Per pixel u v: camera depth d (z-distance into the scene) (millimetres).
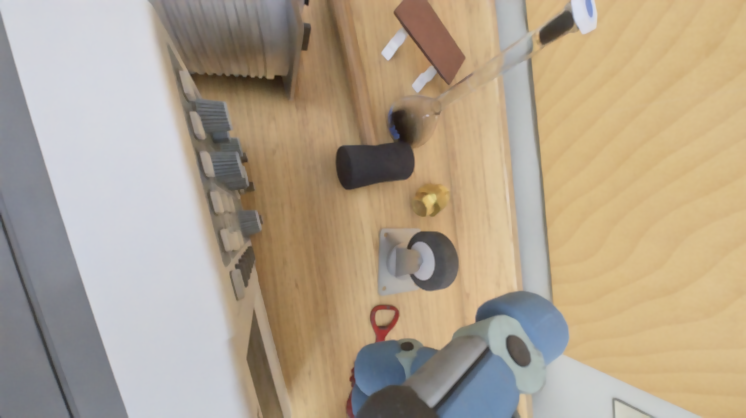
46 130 59
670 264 192
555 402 305
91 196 63
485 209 321
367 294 292
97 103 64
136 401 67
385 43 316
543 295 302
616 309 227
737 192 159
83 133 63
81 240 62
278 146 242
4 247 56
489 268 328
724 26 155
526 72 286
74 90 62
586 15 133
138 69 69
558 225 265
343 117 281
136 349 67
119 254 66
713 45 160
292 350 244
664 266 195
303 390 249
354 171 230
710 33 160
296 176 251
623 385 239
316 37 266
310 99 261
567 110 243
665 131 185
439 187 304
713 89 162
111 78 66
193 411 74
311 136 260
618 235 220
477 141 319
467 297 373
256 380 128
